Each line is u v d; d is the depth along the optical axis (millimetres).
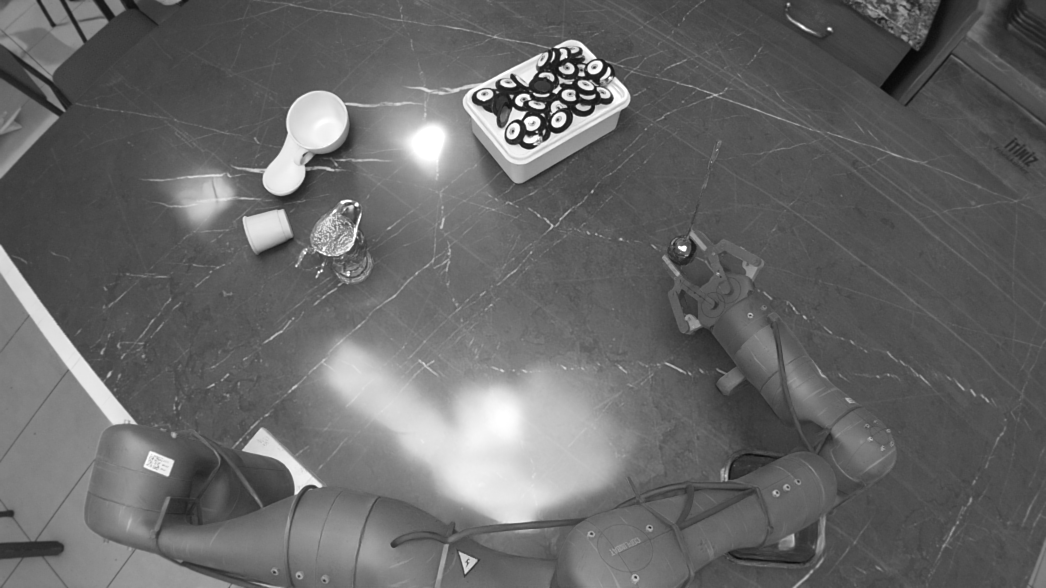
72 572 1438
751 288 662
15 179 908
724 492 471
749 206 903
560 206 895
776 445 778
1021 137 949
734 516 447
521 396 797
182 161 917
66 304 828
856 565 721
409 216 885
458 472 762
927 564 718
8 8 2218
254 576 418
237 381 796
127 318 823
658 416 791
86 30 2141
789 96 982
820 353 824
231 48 1001
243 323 824
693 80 985
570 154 913
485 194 900
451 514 744
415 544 422
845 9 1079
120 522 410
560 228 882
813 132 957
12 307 1710
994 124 976
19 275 847
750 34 1030
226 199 892
